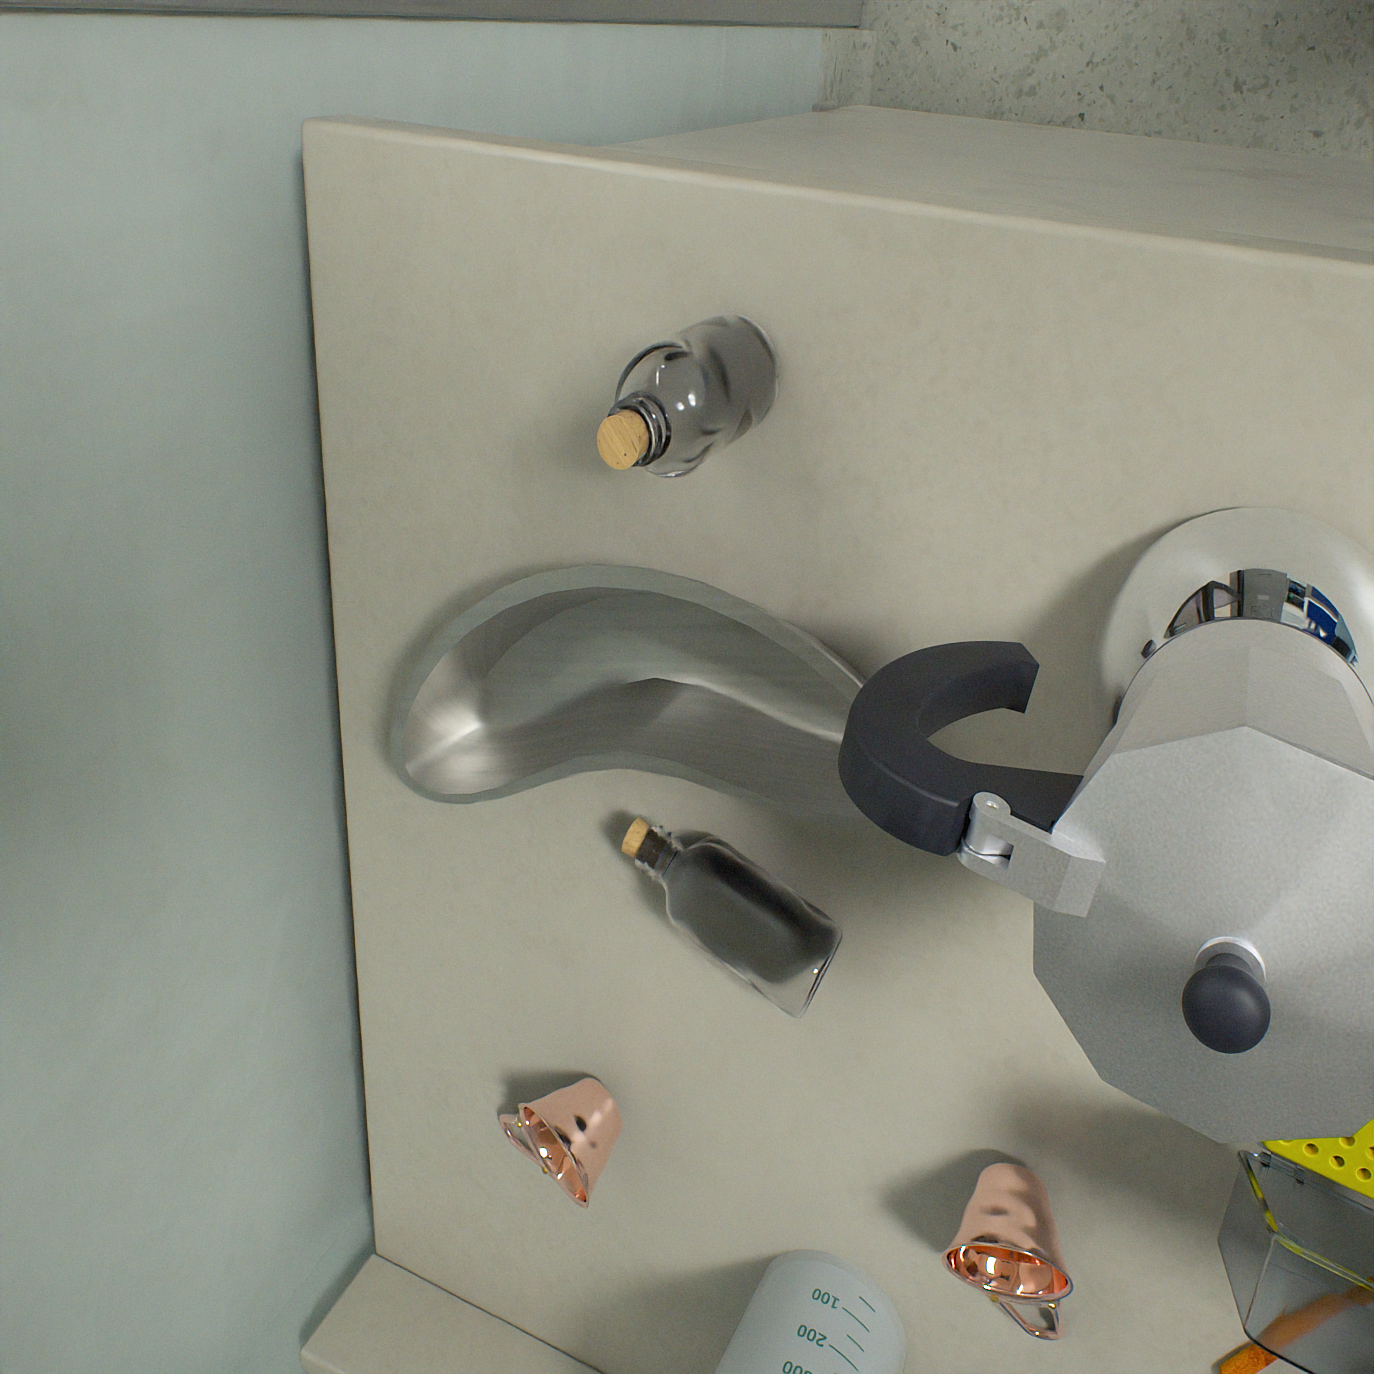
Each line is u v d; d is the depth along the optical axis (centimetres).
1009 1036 51.8
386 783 62.4
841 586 48.2
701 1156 61.7
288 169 56.6
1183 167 87.6
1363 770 27.5
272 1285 73.0
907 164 77.0
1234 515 40.1
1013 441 43.6
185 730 57.4
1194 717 30.0
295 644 63.6
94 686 52.0
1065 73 119.9
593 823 57.5
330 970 72.2
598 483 51.3
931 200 43.1
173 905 59.0
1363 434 38.9
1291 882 28.1
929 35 123.8
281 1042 69.2
